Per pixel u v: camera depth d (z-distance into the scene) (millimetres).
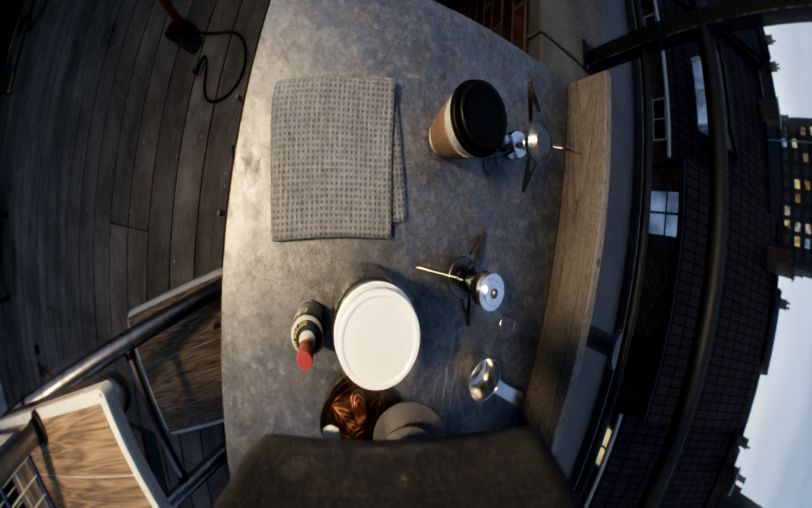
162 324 618
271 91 290
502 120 260
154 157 905
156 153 911
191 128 950
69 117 659
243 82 997
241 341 311
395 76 328
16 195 485
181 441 1052
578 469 1889
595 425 1842
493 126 257
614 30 1583
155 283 964
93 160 772
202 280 917
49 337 695
